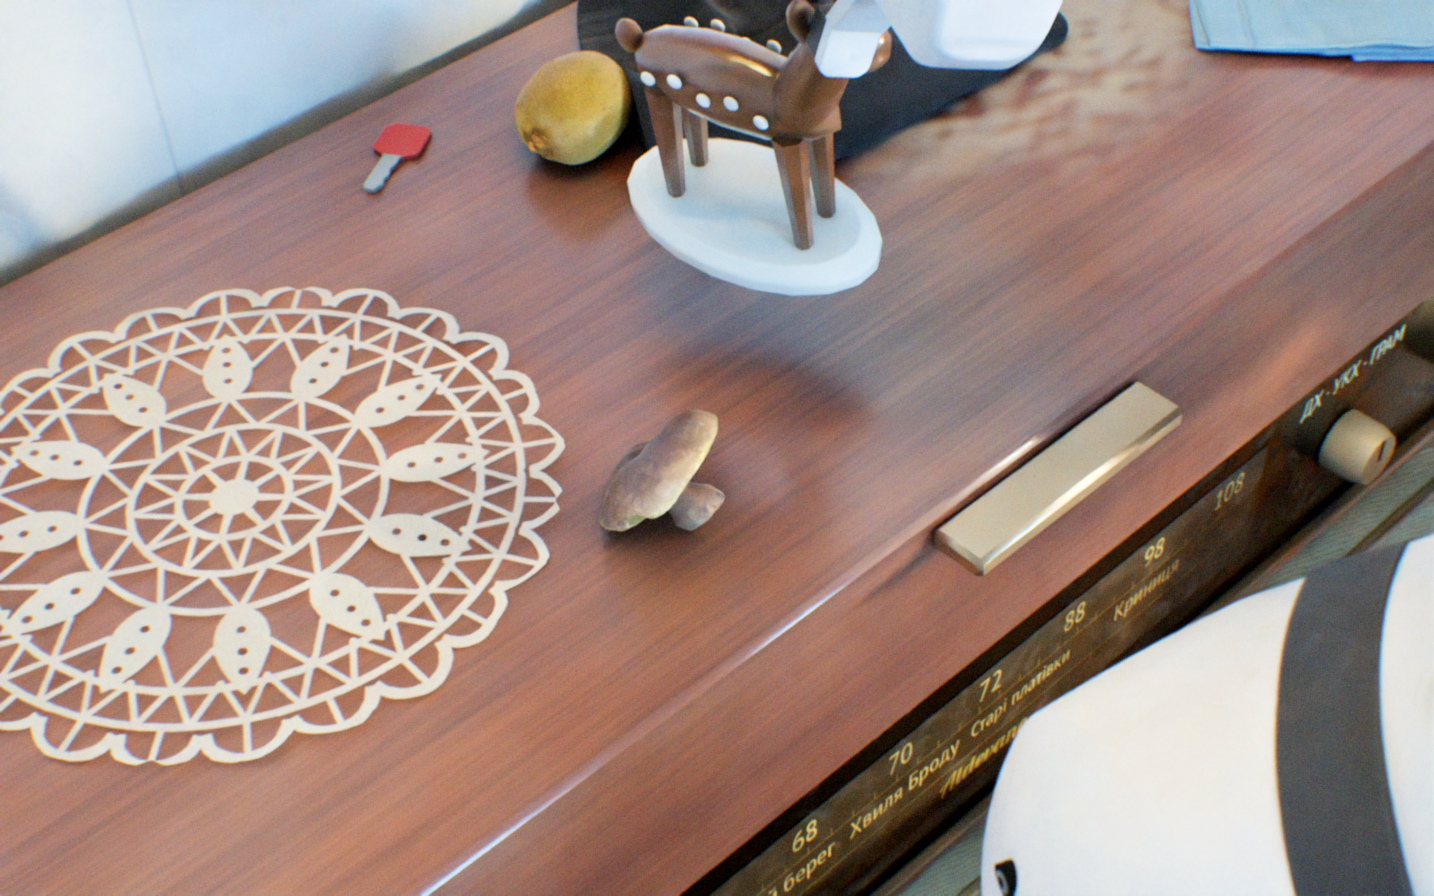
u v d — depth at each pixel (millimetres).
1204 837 321
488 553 719
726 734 710
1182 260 825
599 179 882
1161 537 919
